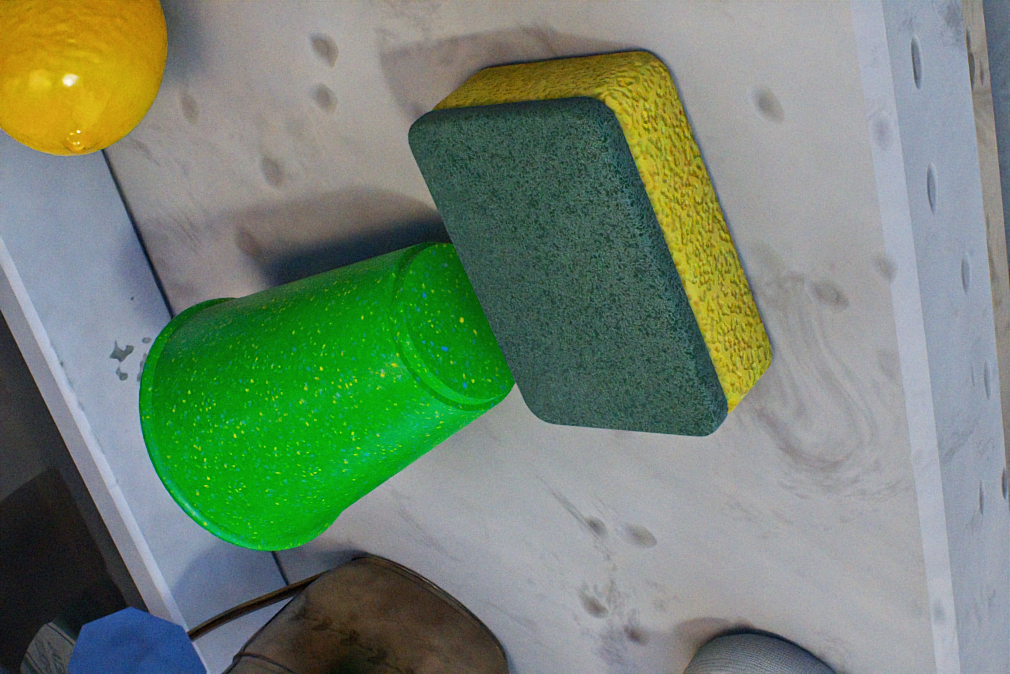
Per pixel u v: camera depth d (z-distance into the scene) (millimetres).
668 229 391
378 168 481
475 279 431
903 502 431
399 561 611
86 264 565
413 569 608
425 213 480
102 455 586
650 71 386
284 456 472
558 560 546
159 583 621
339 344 451
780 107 378
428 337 443
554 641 579
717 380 407
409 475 571
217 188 537
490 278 427
